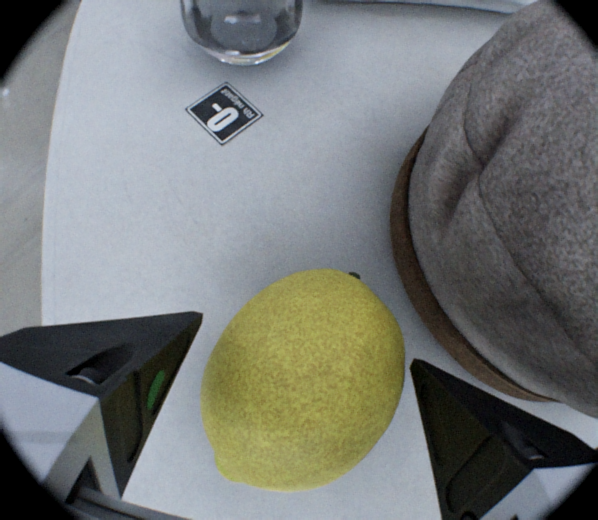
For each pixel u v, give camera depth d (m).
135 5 0.212
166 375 0.086
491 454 0.067
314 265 0.175
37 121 0.960
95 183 0.174
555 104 0.072
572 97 0.069
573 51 0.070
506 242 0.090
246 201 0.181
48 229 0.166
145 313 0.160
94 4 0.210
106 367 0.064
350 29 0.223
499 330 0.104
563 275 0.074
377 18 0.230
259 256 0.173
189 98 0.194
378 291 0.175
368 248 0.181
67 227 0.166
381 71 0.215
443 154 0.109
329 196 0.187
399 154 0.199
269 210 0.181
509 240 0.088
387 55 0.220
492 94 0.088
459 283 0.115
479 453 0.071
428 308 0.153
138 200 0.174
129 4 0.211
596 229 0.066
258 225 0.178
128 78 0.194
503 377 0.138
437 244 0.125
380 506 0.147
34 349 0.057
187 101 0.193
